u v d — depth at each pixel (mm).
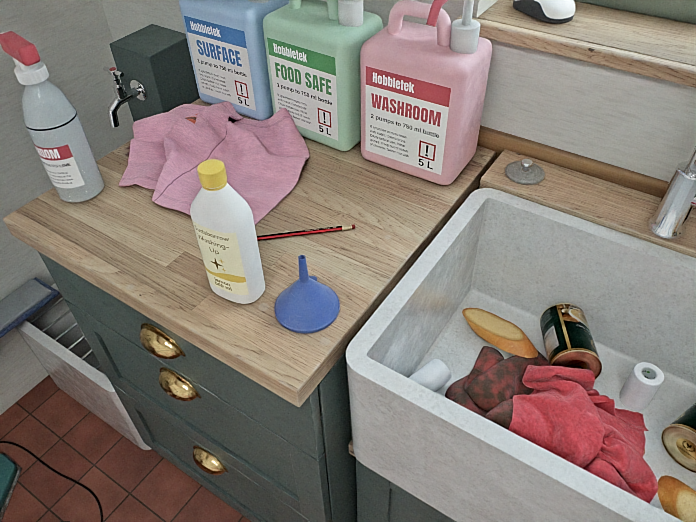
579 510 636
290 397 733
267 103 1136
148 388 1220
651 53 855
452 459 730
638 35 900
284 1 1068
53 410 1750
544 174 995
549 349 951
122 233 932
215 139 1080
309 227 932
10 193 1500
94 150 1668
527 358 985
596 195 958
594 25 931
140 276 861
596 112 948
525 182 980
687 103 862
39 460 1628
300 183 1017
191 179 1014
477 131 1004
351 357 746
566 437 838
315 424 816
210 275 801
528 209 952
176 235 925
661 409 938
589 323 1017
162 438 1431
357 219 943
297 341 767
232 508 1525
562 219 932
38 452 1652
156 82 1352
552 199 953
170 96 1404
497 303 1109
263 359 747
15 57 834
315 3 1024
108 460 1630
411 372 983
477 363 981
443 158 952
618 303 957
